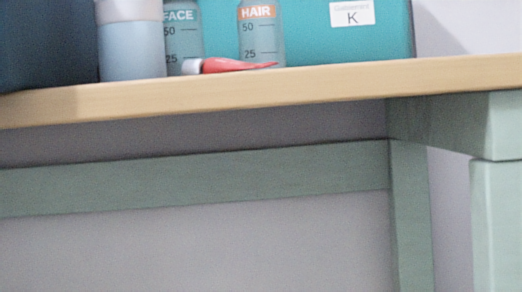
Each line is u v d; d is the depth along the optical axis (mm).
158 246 823
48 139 816
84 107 419
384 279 831
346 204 827
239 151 777
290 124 822
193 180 777
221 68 513
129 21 494
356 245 829
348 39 663
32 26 441
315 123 823
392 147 765
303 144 824
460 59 423
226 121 821
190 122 820
